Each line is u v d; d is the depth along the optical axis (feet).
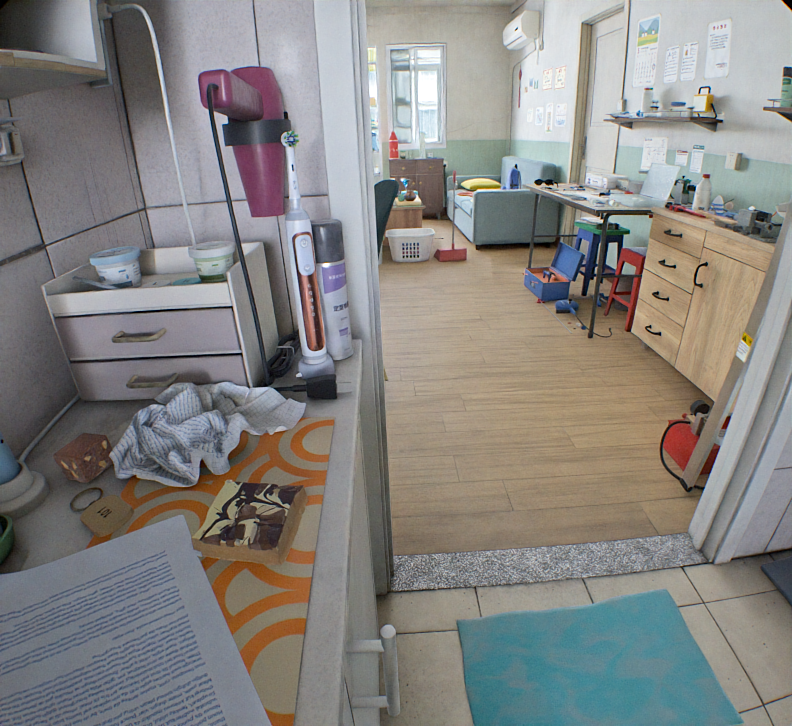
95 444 1.348
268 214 2.180
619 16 10.255
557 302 10.062
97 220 1.995
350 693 1.298
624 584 3.944
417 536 4.570
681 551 4.211
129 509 1.189
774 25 5.391
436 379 7.453
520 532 4.563
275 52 2.126
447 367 7.819
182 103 2.210
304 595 0.985
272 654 0.863
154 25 2.026
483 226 14.851
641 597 3.779
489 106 19.786
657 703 2.977
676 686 3.075
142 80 2.144
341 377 1.888
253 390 1.667
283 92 2.216
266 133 1.979
